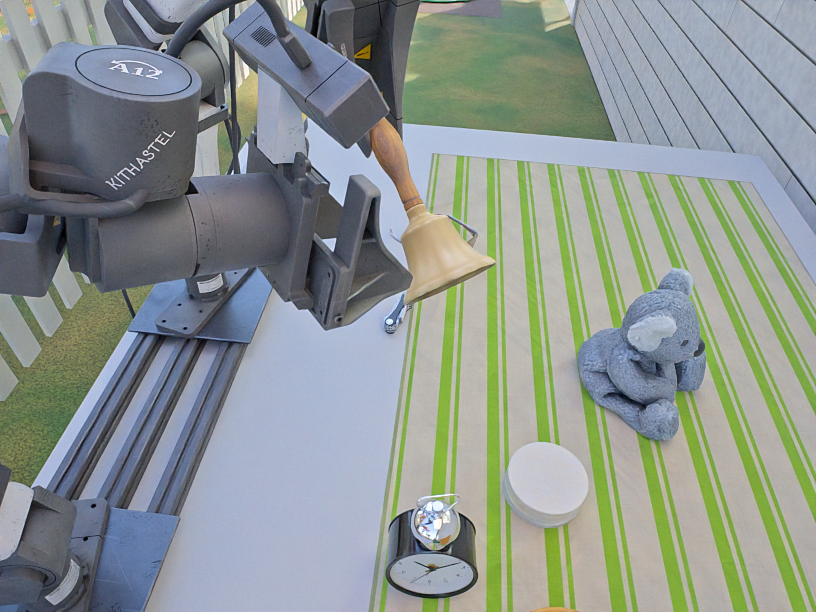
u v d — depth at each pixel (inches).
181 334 33.87
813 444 31.68
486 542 27.10
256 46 12.11
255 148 13.86
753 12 65.87
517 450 29.10
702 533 27.72
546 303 39.38
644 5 106.19
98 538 24.67
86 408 31.89
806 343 37.49
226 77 26.49
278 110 11.83
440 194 48.78
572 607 25.06
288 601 24.86
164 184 10.51
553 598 25.32
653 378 31.67
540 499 27.16
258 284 37.63
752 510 28.67
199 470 29.29
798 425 32.61
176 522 25.78
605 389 32.46
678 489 29.43
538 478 27.96
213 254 12.36
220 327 34.70
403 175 18.33
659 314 28.19
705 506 28.77
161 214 11.48
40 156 9.95
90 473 28.66
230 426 31.30
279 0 148.12
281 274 14.11
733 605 25.26
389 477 29.41
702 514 28.45
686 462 30.62
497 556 26.62
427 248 17.52
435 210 47.01
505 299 39.52
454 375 34.47
